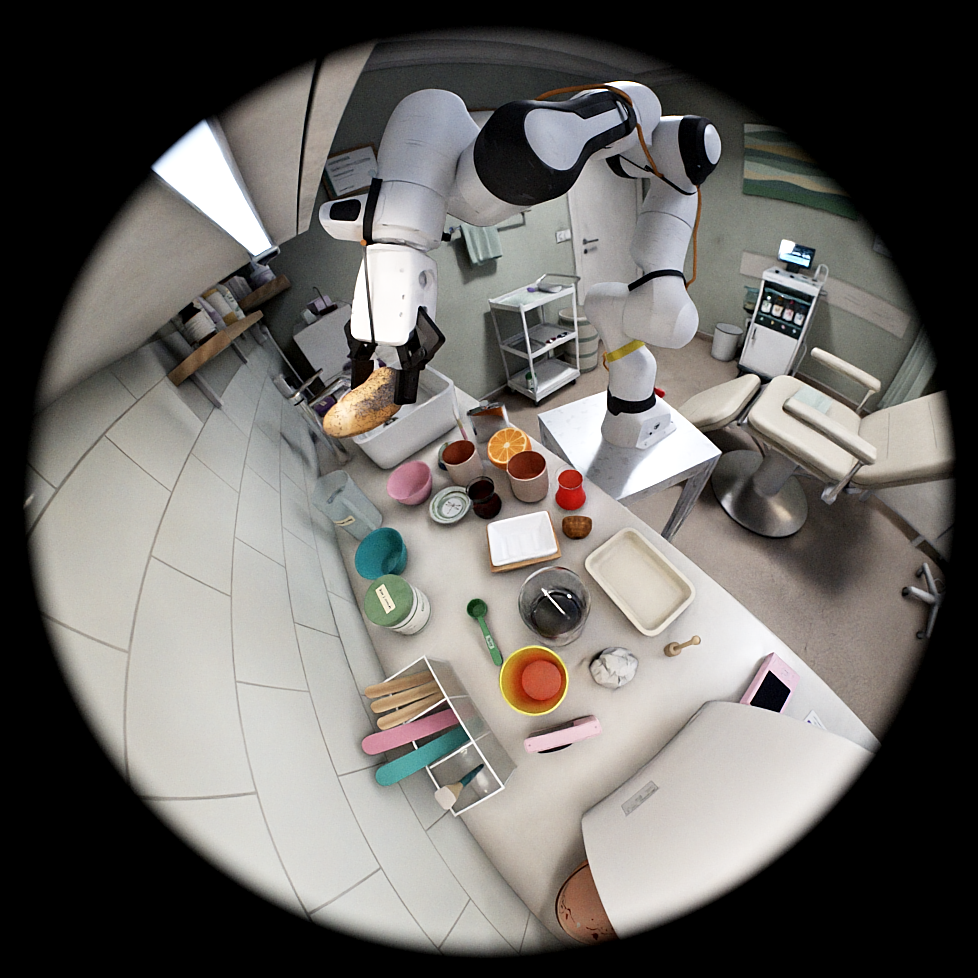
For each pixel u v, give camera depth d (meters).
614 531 0.499
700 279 1.981
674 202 0.319
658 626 0.365
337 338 1.089
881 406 1.062
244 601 0.252
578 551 0.494
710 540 1.241
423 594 0.488
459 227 1.336
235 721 0.147
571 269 1.997
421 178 0.183
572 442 0.759
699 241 1.735
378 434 0.663
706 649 0.336
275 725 0.180
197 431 0.316
